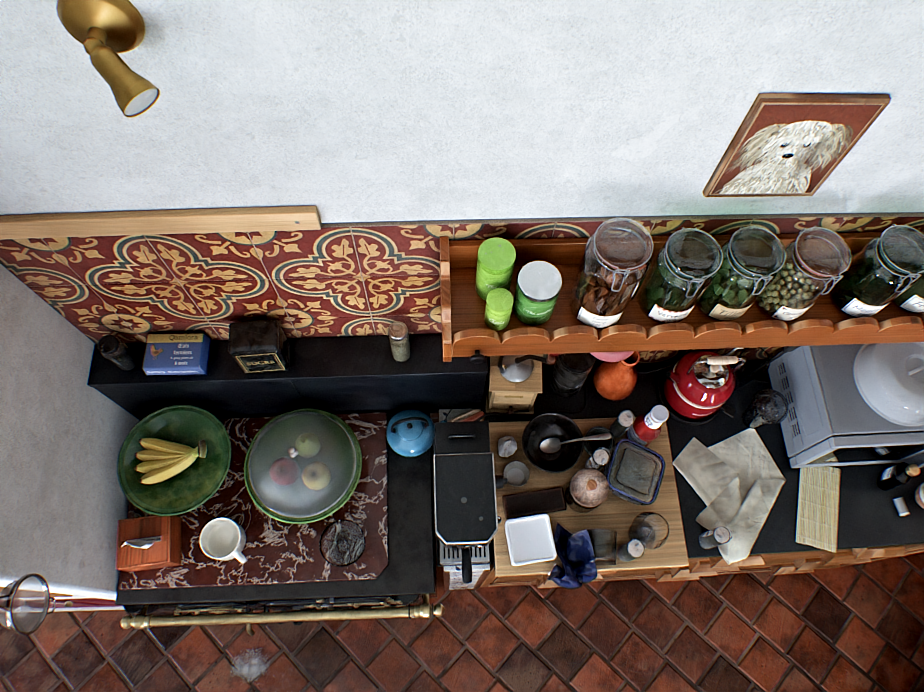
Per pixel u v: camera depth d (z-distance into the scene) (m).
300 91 0.983
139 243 1.310
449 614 2.580
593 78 0.987
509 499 1.833
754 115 1.048
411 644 2.536
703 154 1.159
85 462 1.667
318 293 1.538
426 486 1.924
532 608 2.598
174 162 1.113
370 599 1.927
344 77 0.963
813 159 1.161
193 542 1.824
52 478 1.518
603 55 0.947
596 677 2.507
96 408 1.732
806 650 2.562
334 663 2.499
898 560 2.707
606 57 0.950
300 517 1.762
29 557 1.417
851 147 1.131
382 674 2.490
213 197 1.207
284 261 1.401
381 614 1.798
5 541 1.339
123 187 1.166
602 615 2.596
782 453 1.941
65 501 1.568
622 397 1.918
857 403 1.735
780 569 2.522
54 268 1.380
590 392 1.998
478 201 1.259
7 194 1.164
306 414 1.797
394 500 1.906
